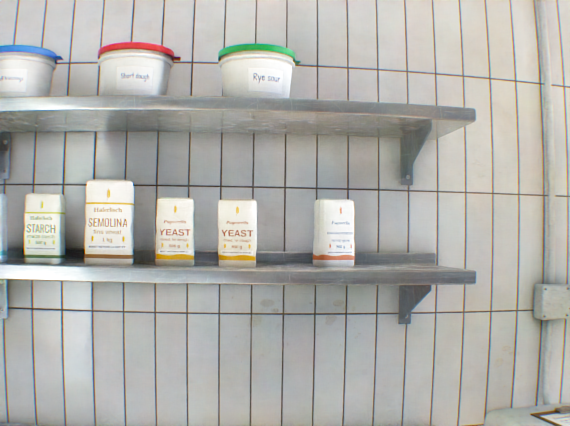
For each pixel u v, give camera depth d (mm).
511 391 1644
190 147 1584
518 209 1653
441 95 1638
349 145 1616
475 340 1637
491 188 1646
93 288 1559
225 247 1384
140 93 1350
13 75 1319
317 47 1614
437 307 1629
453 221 1636
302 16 1611
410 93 1631
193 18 1589
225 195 1589
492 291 1643
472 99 1645
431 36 1639
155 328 1572
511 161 1652
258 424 1588
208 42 1590
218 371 1583
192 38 1588
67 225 1556
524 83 1659
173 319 1575
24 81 1330
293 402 1596
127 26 1574
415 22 1636
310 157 1607
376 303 1617
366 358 1612
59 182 1556
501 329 1644
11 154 1546
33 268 1265
